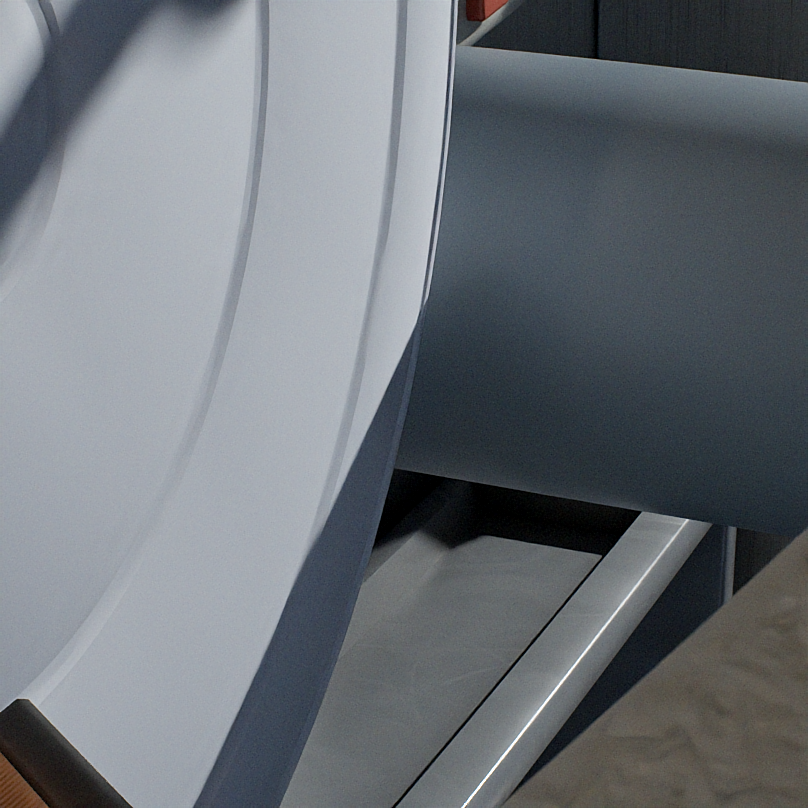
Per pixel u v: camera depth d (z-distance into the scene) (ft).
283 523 1.045
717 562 1.862
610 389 1.209
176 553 0.948
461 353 1.239
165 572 0.941
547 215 1.211
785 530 1.250
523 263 1.213
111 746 0.918
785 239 1.162
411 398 1.269
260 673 1.049
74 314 0.842
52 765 0.235
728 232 1.173
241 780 1.042
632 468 1.240
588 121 1.232
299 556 1.067
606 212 1.200
